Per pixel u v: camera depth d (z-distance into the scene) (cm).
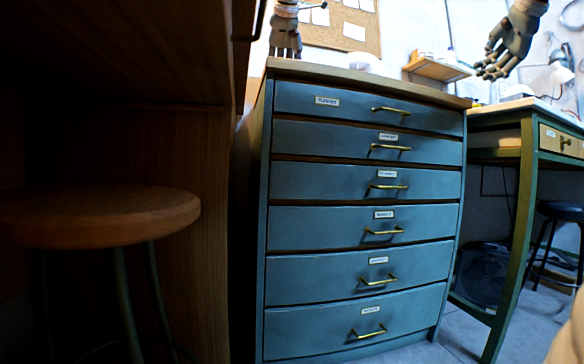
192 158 51.8
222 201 53.4
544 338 56.1
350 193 59.0
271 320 55.7
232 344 71.1
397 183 61.9
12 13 12.2
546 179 121.7
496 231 136.6
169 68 29.3
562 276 82.5
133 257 49.2
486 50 59.1
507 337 62.7
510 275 52.2
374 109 58.9
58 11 13.7
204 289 52.9
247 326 82.3
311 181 56.8
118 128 47.9
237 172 99.1
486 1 133.1
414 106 62.7
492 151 63.3
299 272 56.8
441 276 67.3
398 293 64.3
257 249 54.6
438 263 66.7
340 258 59.0
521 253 50.1
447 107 68.8
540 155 51.1
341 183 58.4
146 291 49.8
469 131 96.1
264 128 54.1
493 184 133.6
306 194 56.6
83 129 45.9
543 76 120.7
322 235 57.7
